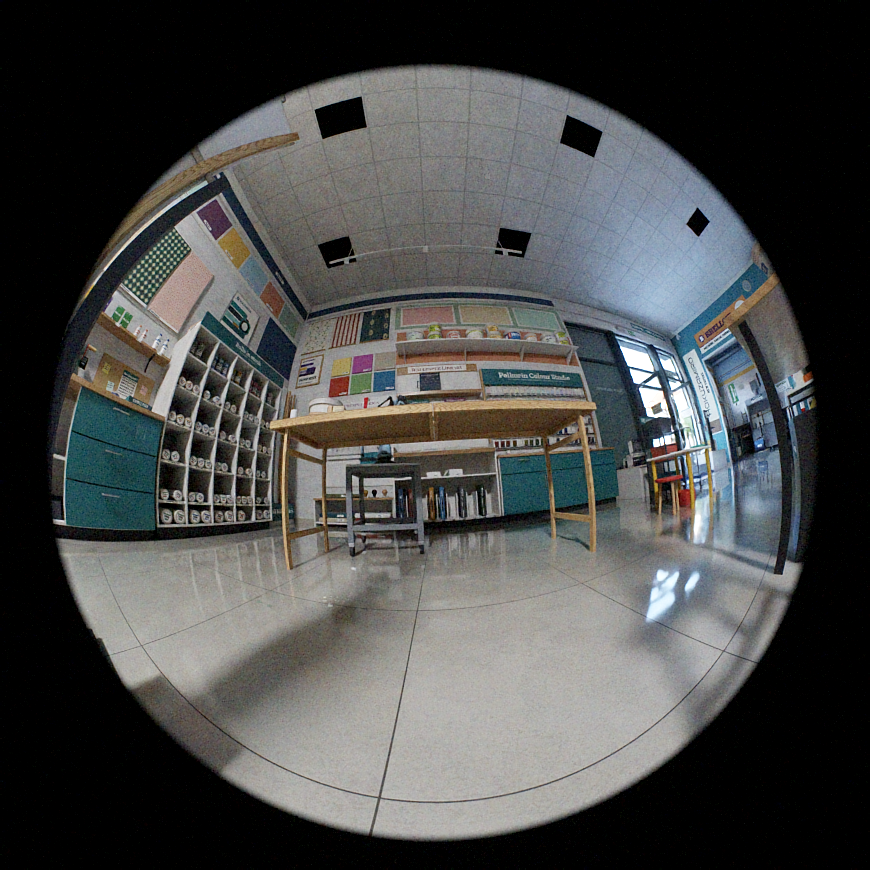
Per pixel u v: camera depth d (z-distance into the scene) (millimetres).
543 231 2075
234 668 167
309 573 877
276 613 456
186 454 1024
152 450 648
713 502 713
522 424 1357
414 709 196
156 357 717
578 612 423
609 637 269
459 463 2937
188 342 913
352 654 348
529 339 3075
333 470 2950
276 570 833
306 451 3030
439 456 2961
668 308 2593
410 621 528
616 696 108
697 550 379
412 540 1801
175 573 397
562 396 3059
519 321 3435
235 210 792
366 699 211
